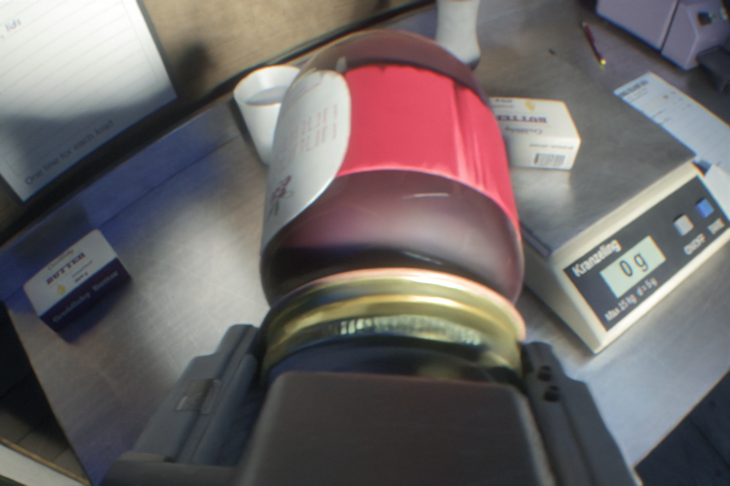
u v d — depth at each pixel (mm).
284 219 123
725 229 407
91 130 454
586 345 434
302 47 561
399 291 108
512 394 57
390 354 116
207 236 534
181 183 565
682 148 397
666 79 510
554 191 403
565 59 541
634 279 403
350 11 501
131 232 556
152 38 403
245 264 514
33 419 857
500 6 559
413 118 113
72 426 499
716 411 1234
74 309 521
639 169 397
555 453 100
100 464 482
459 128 115
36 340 539
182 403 115
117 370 507
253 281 507
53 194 553
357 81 119
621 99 424
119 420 491
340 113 118
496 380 123
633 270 403
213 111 520
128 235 556
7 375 737
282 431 53
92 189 518
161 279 528
